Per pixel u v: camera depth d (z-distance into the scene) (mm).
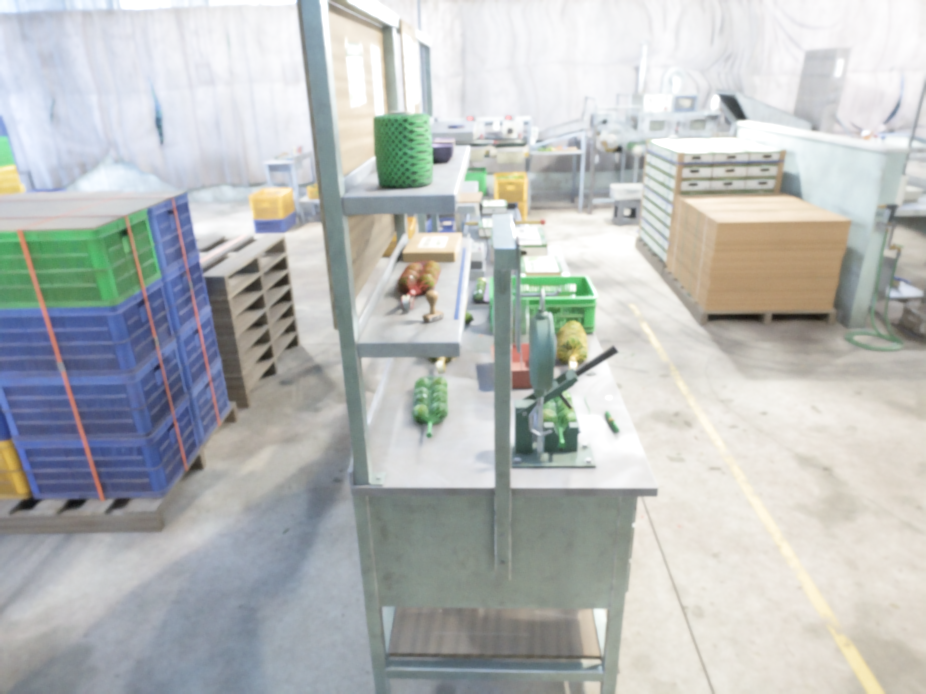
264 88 9722
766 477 2992
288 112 9835
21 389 2565
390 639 1945
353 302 1399
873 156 4336
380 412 1918
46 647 2189
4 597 2411
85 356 2498
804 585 2358
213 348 3310
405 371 2184
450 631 1936
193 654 2146
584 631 1923
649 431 3405
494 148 8644
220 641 2193
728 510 2775
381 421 1867
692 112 8253
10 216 2538
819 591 2330
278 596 2379
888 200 4287
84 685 2045
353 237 1586
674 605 2287
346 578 2456
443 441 1755
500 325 1333
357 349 1437
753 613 2244
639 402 3709
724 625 2199
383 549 1660
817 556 2498
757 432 3367
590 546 1629
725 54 9264
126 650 2169
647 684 1994
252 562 2552
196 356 3108
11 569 2552
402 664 1852
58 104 9995
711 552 2535
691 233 5117
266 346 4043
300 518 2802
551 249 3674
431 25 9331
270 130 9936
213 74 9669
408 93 2302
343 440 3404
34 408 2596
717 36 9164
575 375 1577
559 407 1780
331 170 1273
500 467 1476
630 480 1563
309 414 3681
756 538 2604
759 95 9468
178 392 2913
